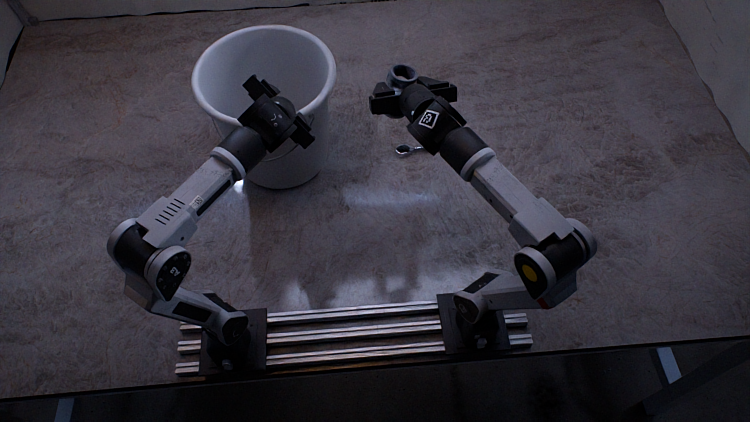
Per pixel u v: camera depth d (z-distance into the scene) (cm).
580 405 184.2
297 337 109.7
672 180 131.4
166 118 144.1
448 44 158.0
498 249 122.0
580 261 72.0
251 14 166.2
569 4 166.8
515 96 146.8
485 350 107.1
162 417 183.8
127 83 151.1
